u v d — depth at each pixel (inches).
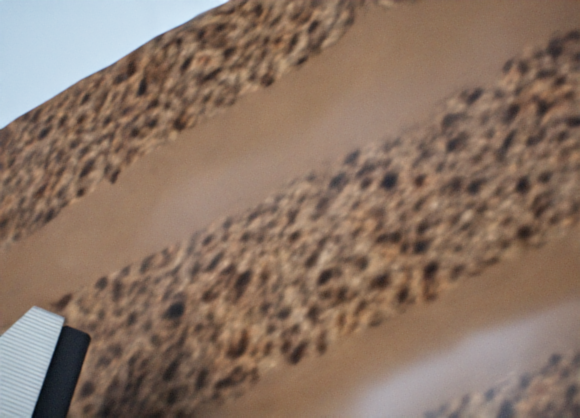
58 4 7.49
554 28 3.23
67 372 3.30
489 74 3.31
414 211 3.25
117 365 3.66
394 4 3.64
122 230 3.91
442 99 3.37
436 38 3.48
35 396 3.15
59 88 7.64
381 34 3.61
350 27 3.72
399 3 3.63
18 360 3.23
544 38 3.24
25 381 3.17
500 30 3.34
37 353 3.28
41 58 7.57
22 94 7.62
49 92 7.64
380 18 3.65
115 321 3.75
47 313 3.42
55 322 3.41
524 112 3.19
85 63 7.62
